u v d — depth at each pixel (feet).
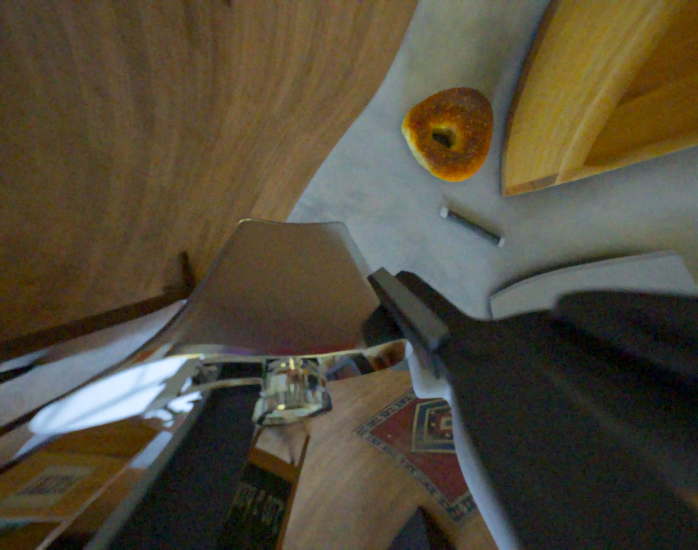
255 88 2.590
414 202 0.675
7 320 4.113
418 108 0.525
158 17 2.577
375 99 0.586
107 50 2.739
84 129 3.031
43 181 3.315
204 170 2.995
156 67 2.699
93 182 3.247
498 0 0.525
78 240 3.581
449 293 0.747
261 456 4.051
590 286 0.652
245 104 2.658
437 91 0.562
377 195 0.682
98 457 3.556
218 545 3.524
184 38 2.579
